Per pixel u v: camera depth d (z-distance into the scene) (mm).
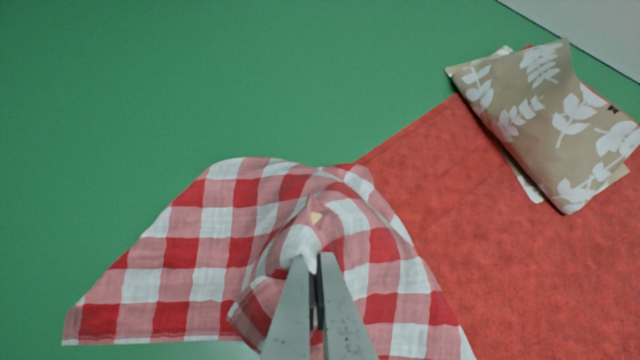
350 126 309
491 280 248
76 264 239
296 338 102
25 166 270
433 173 287
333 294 122
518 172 291
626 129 237
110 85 313
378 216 205
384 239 194
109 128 292
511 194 282
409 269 204
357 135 305
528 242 264
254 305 165
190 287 236
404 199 274
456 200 277
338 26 369
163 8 364
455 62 355
